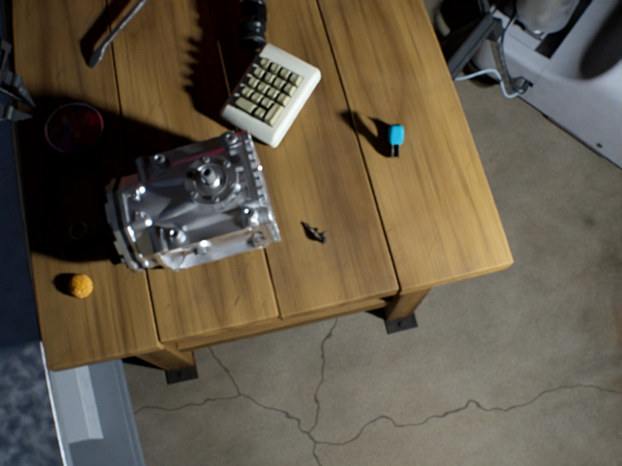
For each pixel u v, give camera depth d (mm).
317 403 1789
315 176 1118
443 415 1777
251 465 1741
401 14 1209
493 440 1756
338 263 1076
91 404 1605
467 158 1126
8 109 935
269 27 1202
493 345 1830
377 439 1760
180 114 1152
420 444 1755
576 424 1764
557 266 1894
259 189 955
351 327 1848
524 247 1911
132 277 1070
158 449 1753
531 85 1953
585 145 2003
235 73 1175
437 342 1834
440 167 1122
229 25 1204
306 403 1789
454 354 1824
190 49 1190
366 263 1076
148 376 1810
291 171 1121
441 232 1089
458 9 2144
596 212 1940
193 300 1059
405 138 1137
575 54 1853
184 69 1178
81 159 1130
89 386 1631
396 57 1183
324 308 1069
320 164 1124
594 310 1856
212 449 1754
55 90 1170
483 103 2043
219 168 958
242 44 1166
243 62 1181
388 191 1110
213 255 1049
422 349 1829
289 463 1743
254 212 943
